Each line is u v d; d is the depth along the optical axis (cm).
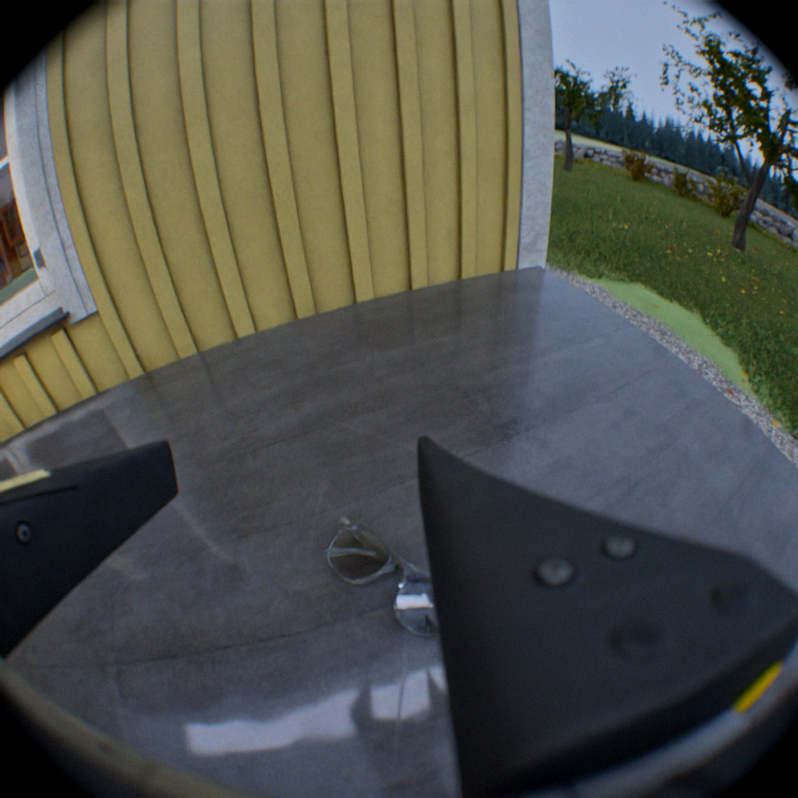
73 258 51.3
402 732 18.9
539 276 70.8
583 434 39.1
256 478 37.2
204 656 22.7
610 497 32.6
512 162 84.1
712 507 29.4
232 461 39.0
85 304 58.6
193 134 50.5
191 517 33.4
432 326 57.2
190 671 21.4
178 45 35.0
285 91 54.0
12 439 43.1
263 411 44.9
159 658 21.7
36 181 35.3
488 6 50.9
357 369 50.1
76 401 70.0
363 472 37.3
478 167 83.4
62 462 38.9
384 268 91.7
